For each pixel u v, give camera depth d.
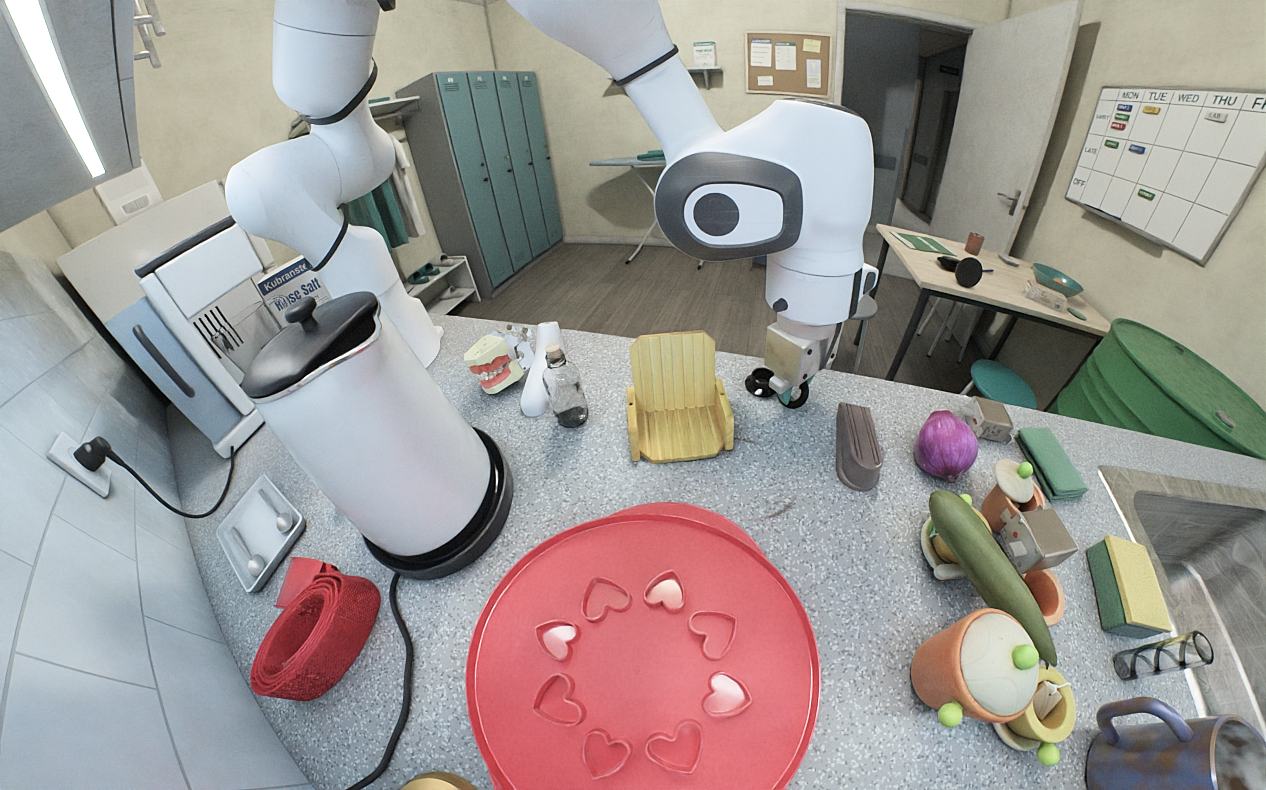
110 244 0.322
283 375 0.138
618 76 0.248
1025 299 0.829
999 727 0.097
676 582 0.246
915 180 4.352
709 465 0.332
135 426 0.293
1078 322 0.696
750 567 0.247
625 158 2.518
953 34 2.057
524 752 0.148
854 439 0.307
